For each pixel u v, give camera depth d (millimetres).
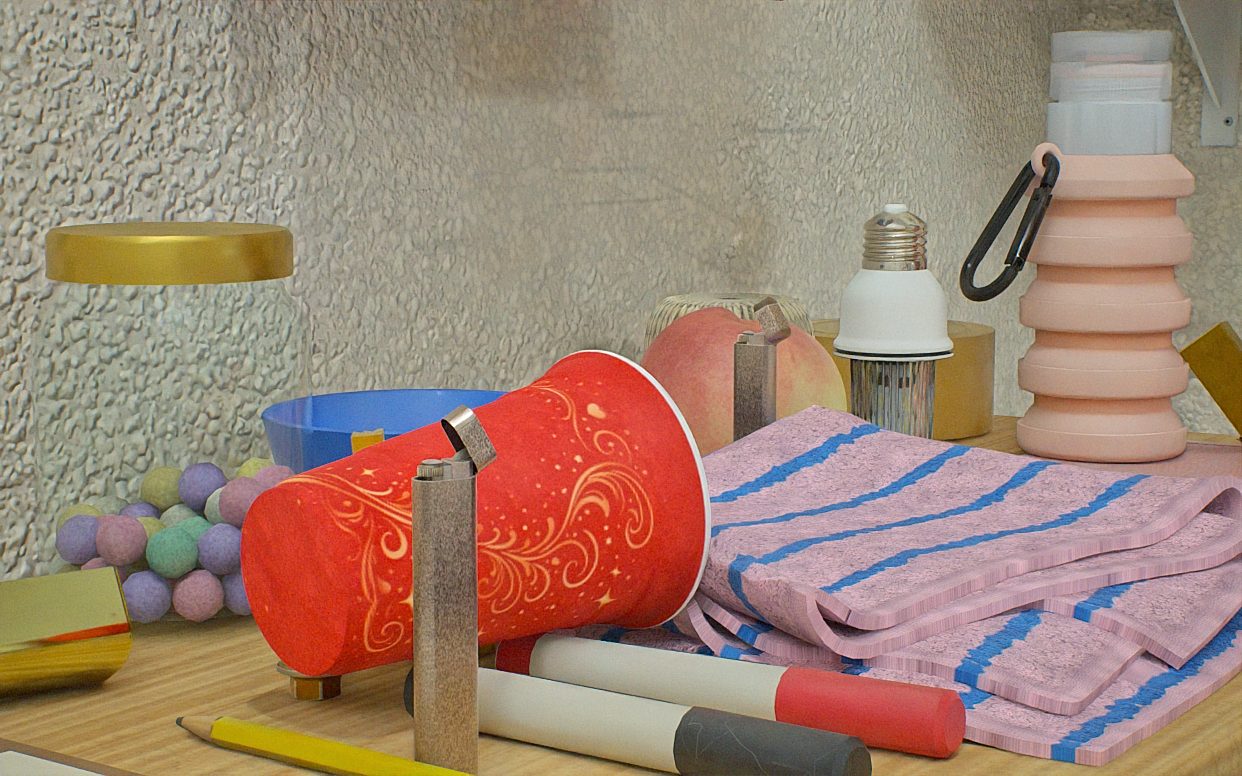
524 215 1023
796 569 684
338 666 591
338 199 920
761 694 603
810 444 801
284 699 641
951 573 667
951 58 1358
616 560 626
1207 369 1025
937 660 622
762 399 830
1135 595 676
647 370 913
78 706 635
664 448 632
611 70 1070
